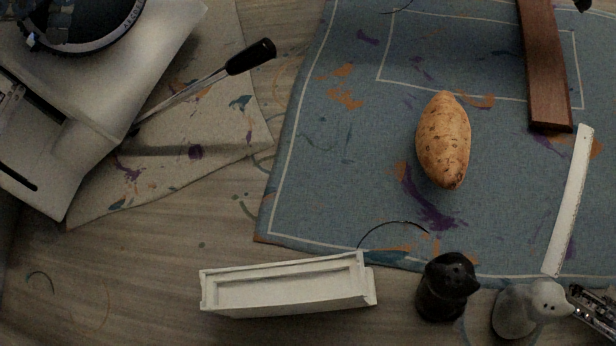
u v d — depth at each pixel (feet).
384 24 1.568
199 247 1.367
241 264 1.307
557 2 1.430
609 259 1.000
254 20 1.756
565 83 1.233
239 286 1.076
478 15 1.484
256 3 1.805
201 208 1.427
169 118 1.635
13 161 1.302
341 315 1.167
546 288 0.746
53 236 1.559
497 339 1.020
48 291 1.451
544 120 1.192
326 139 1.415
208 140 1.535
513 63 1.360
